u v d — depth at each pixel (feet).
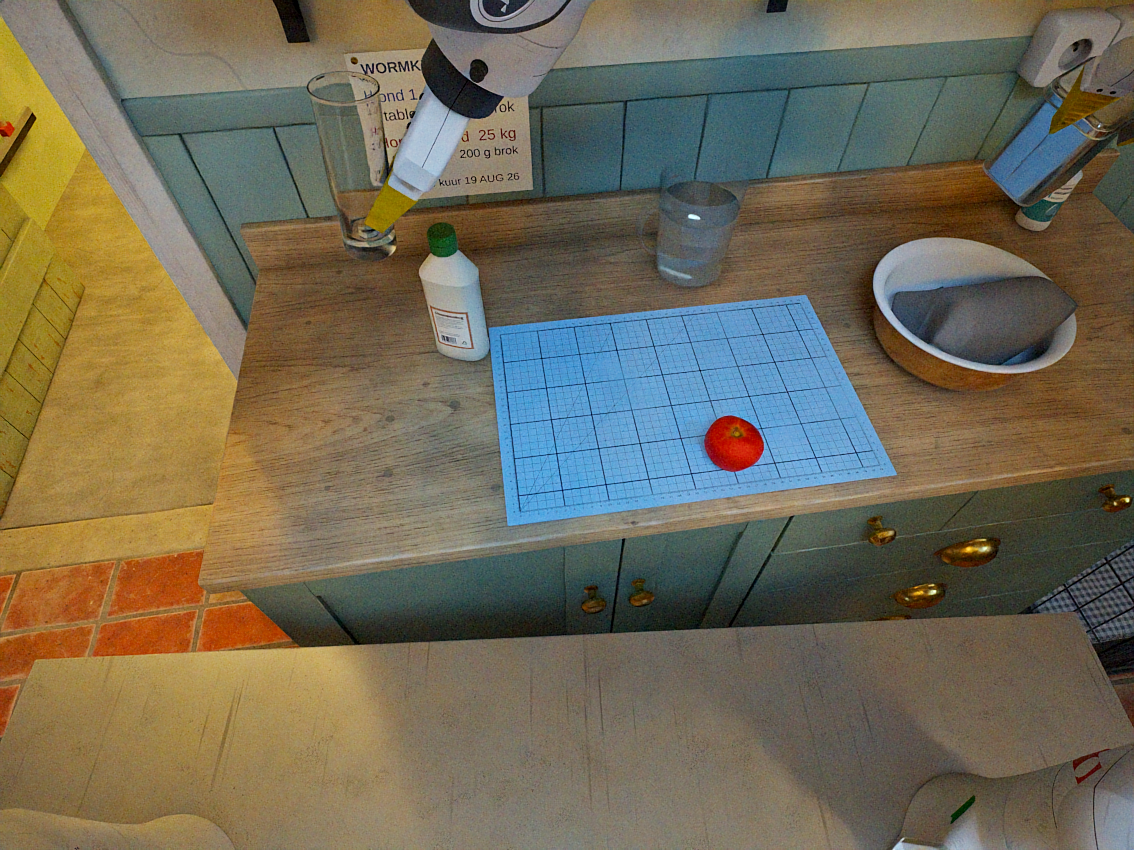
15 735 2.134
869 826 1.997
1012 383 2.777
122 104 2.543
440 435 2.608
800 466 2.520
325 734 2.140
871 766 2.093
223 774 2.071
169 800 2.029
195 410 6.193
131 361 6.544
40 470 5.798
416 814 2.010
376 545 2.330
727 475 2.495
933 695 2.219
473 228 3.158
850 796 2.043
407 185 1.584
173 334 6.762
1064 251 3.277
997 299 2.651
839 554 3.045
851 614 3.852
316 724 2.157
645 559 2.758
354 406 2.690
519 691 2.221
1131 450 2.581
